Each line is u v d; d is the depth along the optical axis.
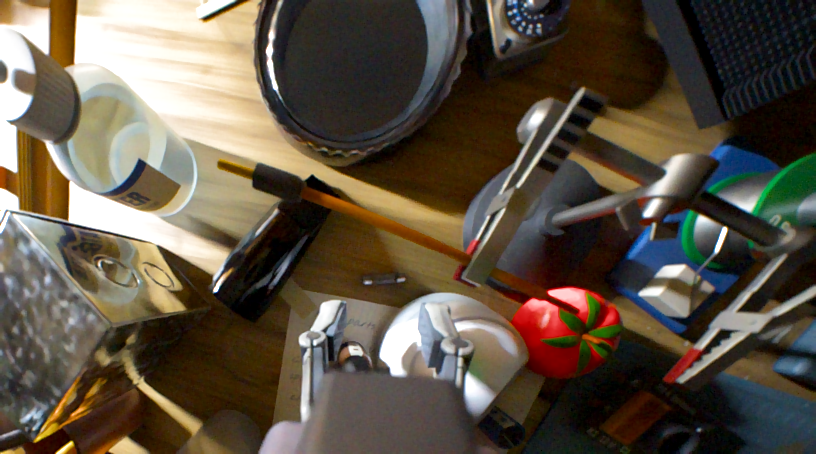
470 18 0.123
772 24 0.087
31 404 0.133
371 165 0.161
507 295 0.171
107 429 0.203
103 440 0.200
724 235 0.121
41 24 0.161
